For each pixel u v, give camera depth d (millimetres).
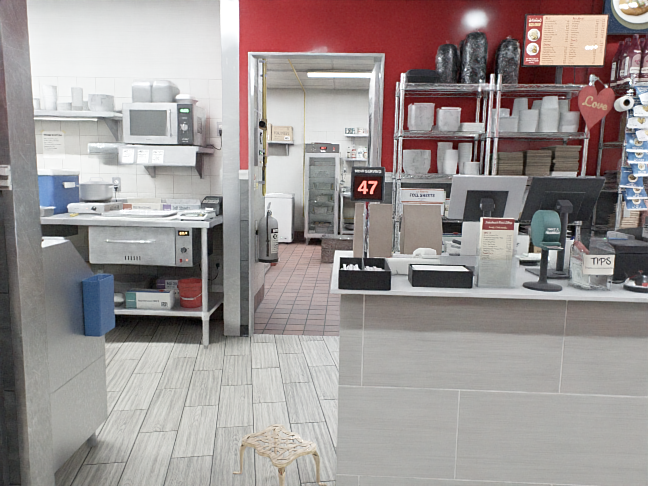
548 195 1775
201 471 2189
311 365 3394
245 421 2627
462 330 1620
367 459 1692
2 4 1428
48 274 1909
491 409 1652
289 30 3641
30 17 4086
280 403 2835
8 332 1551
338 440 1687
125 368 3291
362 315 1626
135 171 4223
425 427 1669
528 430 1657
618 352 1611
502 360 1629
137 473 2169
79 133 4197
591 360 1618
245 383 3090
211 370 3280
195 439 2445
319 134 9309
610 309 1593
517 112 3503
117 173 4231
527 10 3563
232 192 3813
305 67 7343
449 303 1610
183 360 3443
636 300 1521
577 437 1654
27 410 1583
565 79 3609
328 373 3265
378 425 1675
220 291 4336
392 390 1656
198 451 2342
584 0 3534
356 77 8040
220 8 4021
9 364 1565
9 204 1493
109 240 3500
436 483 1695
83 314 2174
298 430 2545
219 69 4085
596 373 1623
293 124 9302
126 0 4040
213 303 3907
